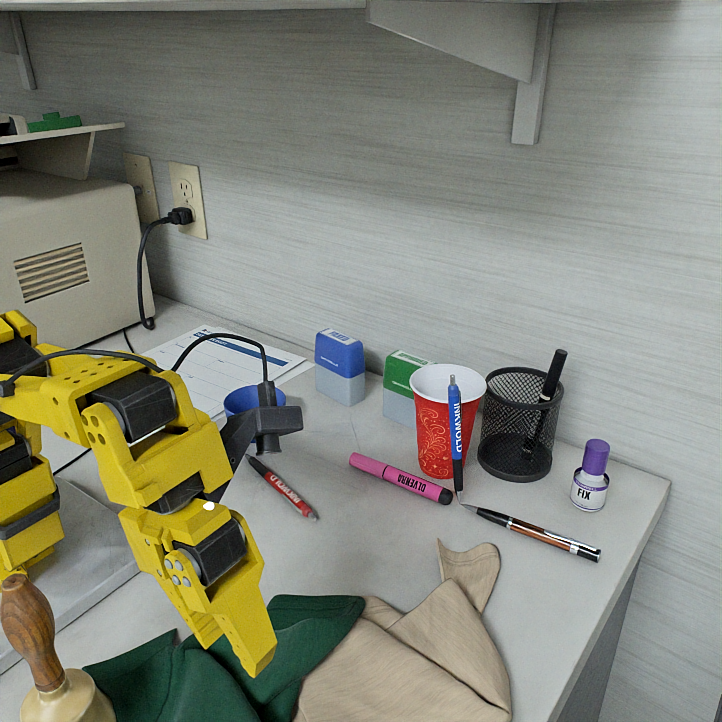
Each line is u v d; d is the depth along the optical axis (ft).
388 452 2.413
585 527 2.053
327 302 2.999
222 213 3.220
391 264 2.677
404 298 2.703
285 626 1.659
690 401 2.126
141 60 3.157
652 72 1.839
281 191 2.909
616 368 2.239
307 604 1.738
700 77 1.774
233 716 1.378
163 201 3.483
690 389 2.111
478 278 2.443
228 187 3.119
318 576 1.877
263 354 1.366
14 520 1.659
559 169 2.099
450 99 2.240
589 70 1.936
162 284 3.800
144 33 3.071
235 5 1.813
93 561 1.864
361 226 2.699
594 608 1.773
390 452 2.413
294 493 2.156
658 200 1.953
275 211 2.982
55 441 2.496
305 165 2.763
